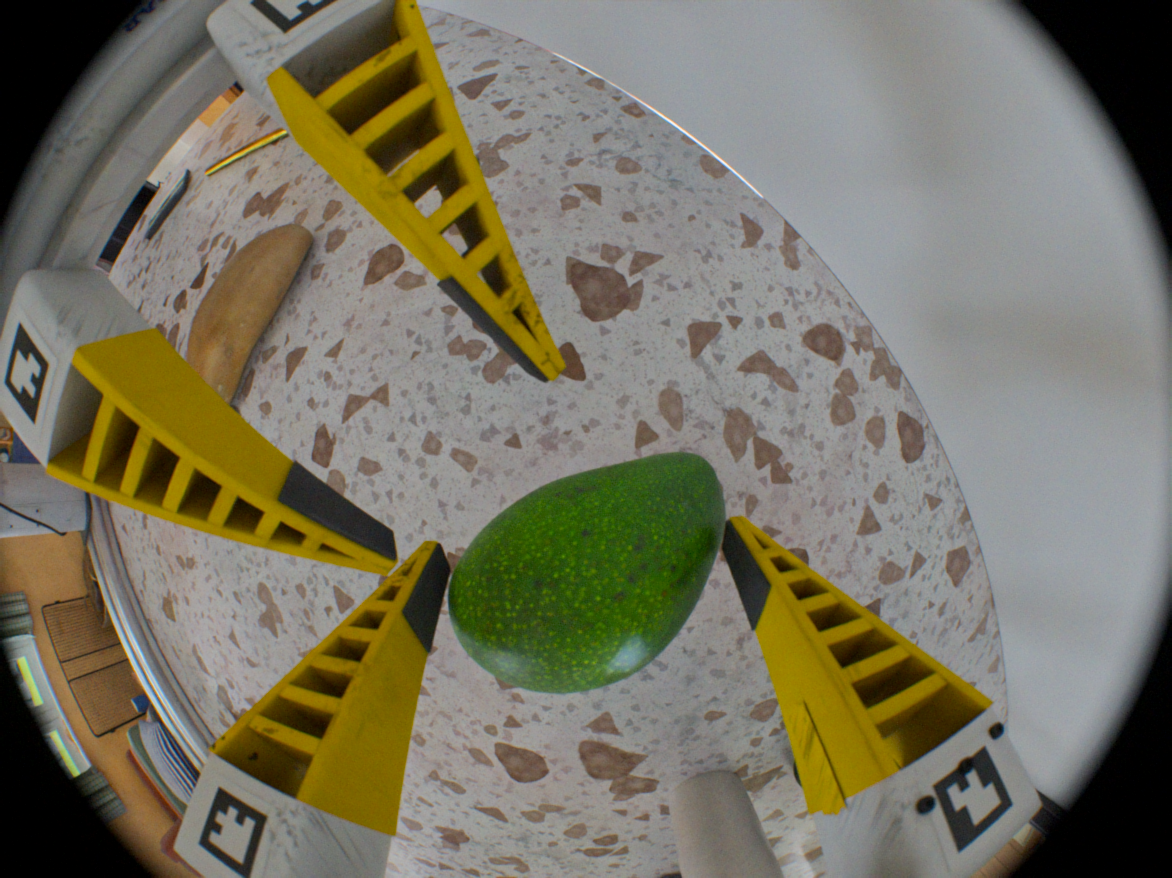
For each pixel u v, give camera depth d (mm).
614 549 75
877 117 88
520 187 201
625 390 190
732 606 181
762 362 188
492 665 72
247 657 191
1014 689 139
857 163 117
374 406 196
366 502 193
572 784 176
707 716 177
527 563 74
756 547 77
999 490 137
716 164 197
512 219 199
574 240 197
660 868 165
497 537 82
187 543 199
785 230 192
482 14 204
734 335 190
